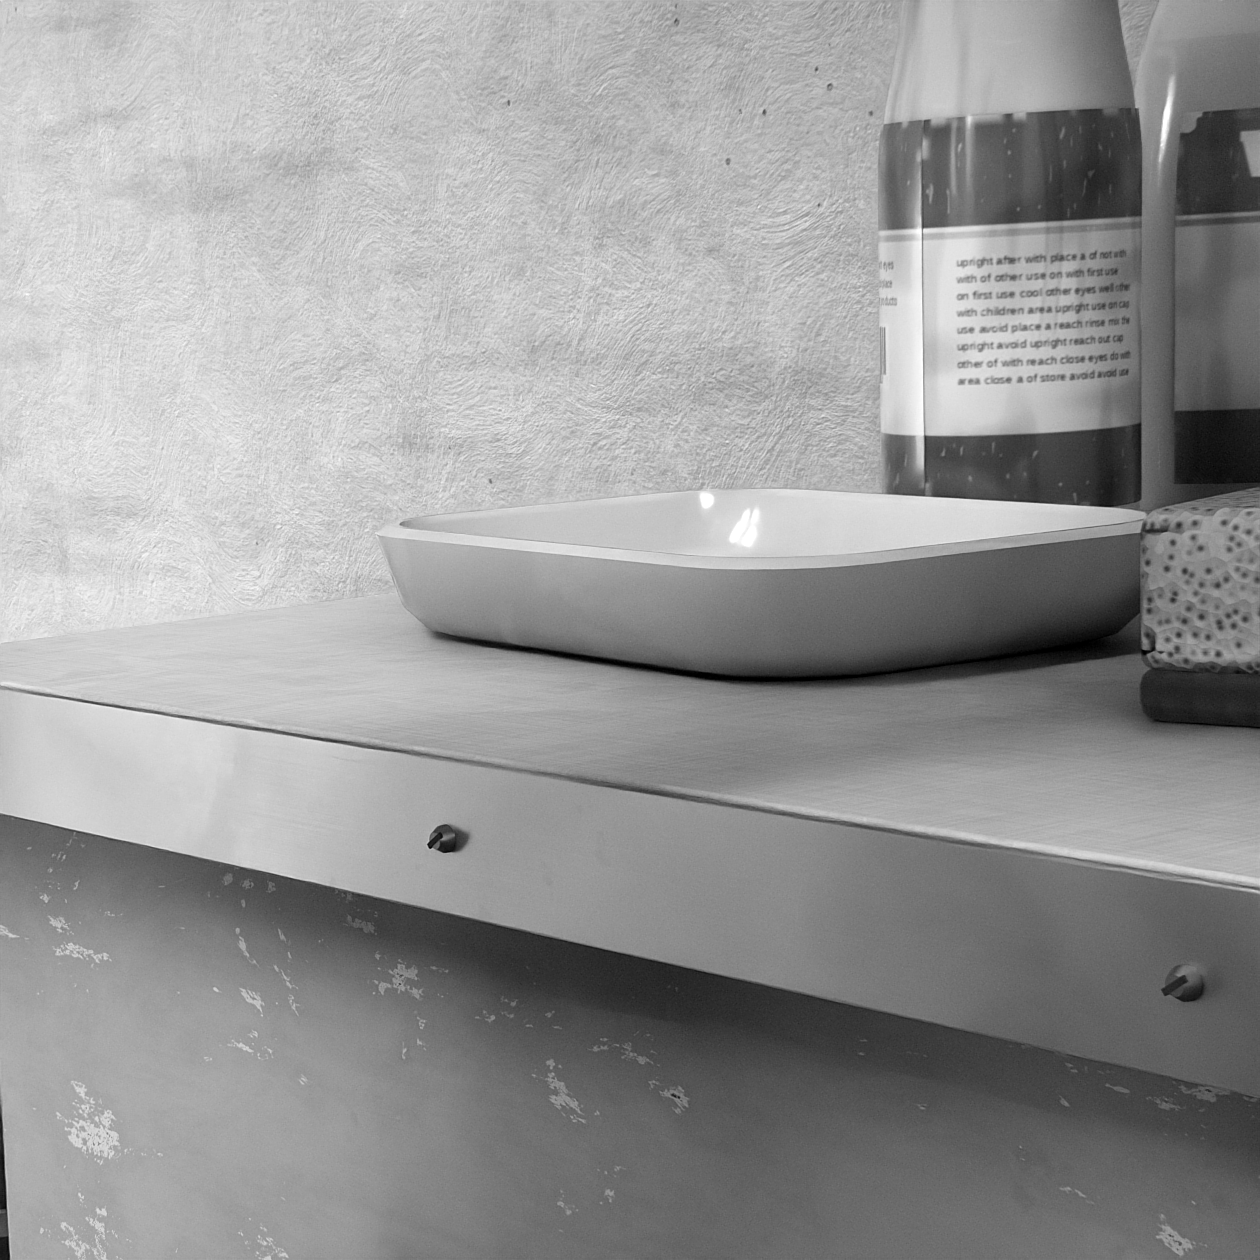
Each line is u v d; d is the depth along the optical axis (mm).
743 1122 460
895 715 493
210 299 1312
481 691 541
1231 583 463
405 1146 527
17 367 1442
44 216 1408
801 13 1027
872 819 409
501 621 587
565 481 1146
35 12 1393
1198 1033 369
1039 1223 417
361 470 1243
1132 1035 377
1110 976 379
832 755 459
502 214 1157
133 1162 597
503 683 549
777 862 422
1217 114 699
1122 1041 378
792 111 1035
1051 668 537
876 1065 437
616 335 1115
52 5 1381
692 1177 470
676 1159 473
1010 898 390
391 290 1214
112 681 575
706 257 1074
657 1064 473
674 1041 470
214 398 1319
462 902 477
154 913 581
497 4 1145
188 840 536
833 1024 442
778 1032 452
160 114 1325
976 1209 425
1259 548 460
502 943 500
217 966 566
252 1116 563
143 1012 588
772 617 524
